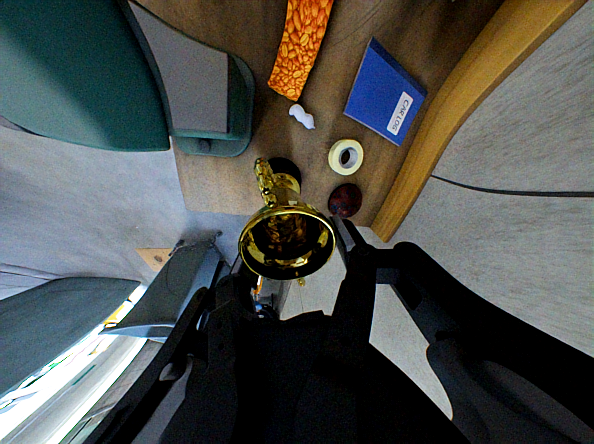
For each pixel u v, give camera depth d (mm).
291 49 114
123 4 66
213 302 70
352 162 203
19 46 55
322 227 90
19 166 725
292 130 181
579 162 95
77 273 1347
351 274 52
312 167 218
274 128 177
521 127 112
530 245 102
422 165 189
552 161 101
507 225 110
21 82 57
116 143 74
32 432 1447
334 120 178
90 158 715
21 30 55
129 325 535
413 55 135
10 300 1181
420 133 186
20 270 1215
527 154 108
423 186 197
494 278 114
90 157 712
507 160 114
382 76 139
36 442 1415
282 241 124
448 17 126
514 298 106
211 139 162
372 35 122
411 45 130
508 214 110
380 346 244
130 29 68
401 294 53
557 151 100
